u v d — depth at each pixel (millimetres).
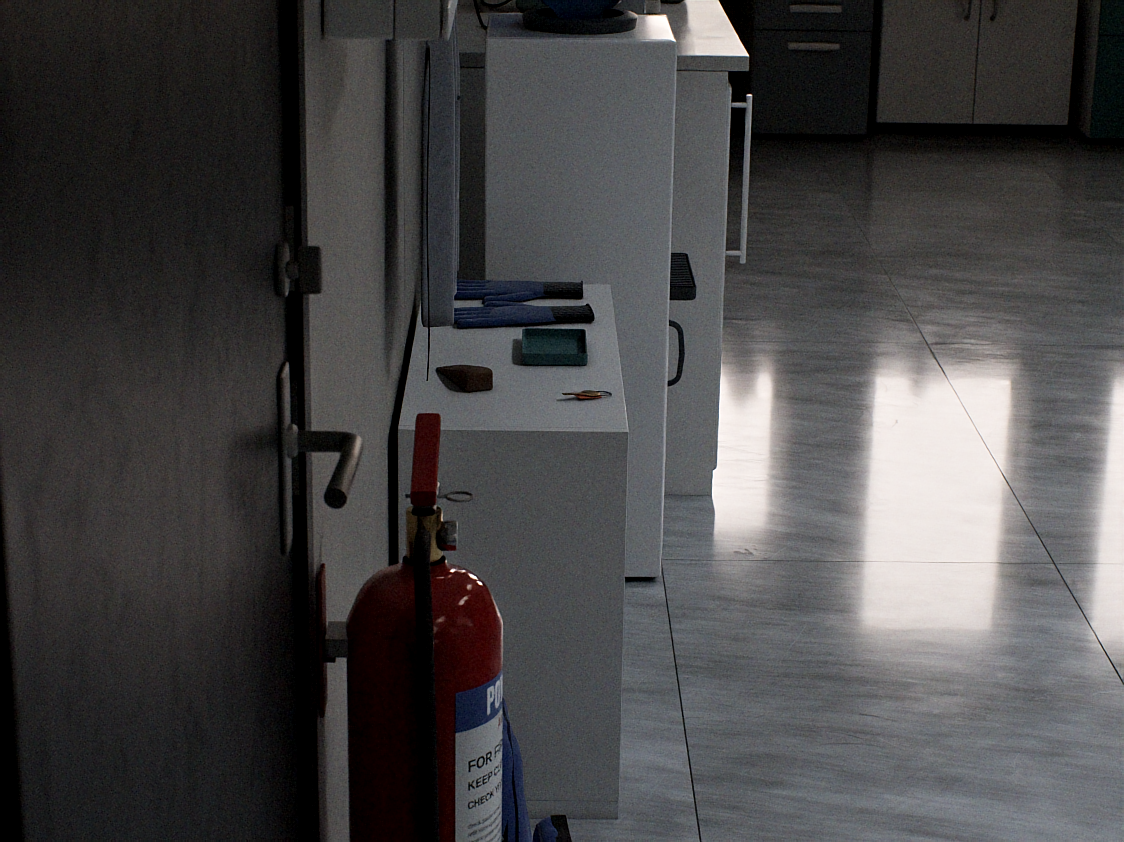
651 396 4151
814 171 7789
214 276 1424
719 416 5220
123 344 1105
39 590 862
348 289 2469
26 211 887
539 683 3317
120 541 1103
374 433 2922
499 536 3246
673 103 3987
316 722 2031
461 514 3235
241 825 1592
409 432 3197
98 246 1037
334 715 2348
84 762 1017
